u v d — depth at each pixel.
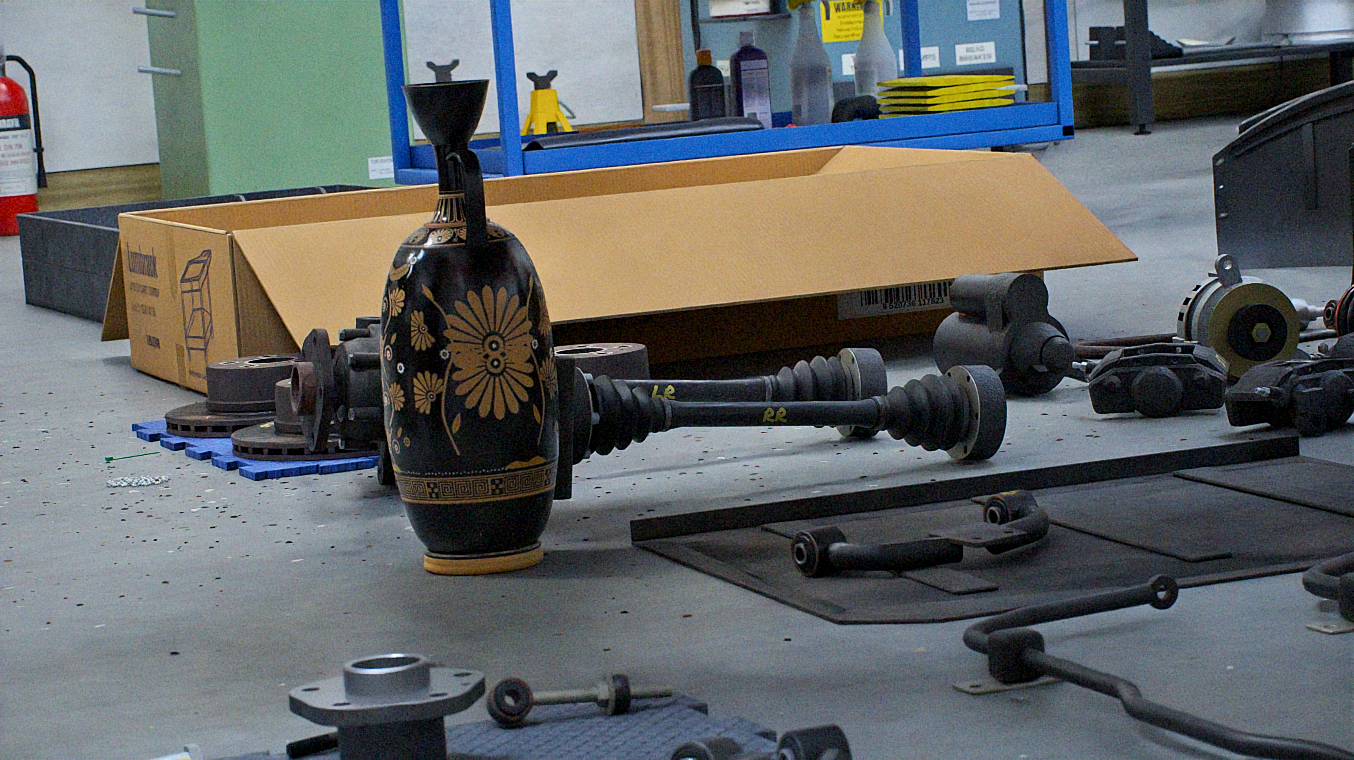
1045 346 4.185
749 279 4.628
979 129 6.618
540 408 3.221
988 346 4.241
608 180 5.531
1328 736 2.344
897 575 3.048
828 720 2.505
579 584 3.143
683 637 2.857
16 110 8.815
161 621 3.110
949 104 6.683
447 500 3.209
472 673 2.388
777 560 3.169
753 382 3.919
